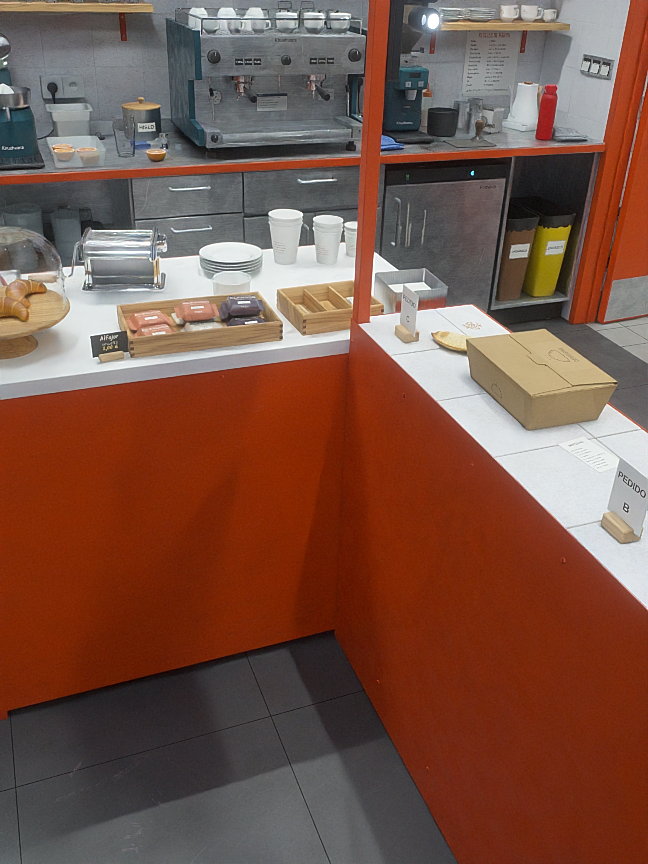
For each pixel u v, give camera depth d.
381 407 1.750
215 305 1.868
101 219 3.777
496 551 1.389
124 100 3.590
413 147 3.611
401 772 1.944
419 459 1.614
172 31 3.370
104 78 3.521
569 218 4.027
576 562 1.180
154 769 1.929
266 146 3.529
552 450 1.380
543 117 3.784
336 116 3.579
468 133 3.896
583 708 1.220
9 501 1.750
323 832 1.807
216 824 1.815
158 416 1.780
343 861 1.752
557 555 1.222
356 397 1.875
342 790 1.898
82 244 1.943
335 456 2.006
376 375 1.748
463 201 3.759
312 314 1.847
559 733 1.293
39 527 1.806
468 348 1.568
